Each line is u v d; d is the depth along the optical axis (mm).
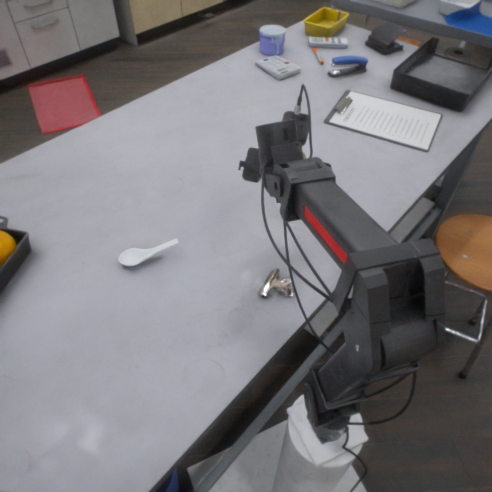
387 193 1089
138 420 698
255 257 937
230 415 1495
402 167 1163
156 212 1026
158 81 3082
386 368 439
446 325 1758
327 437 705
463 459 1413
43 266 909
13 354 772
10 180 1094
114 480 639
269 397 1541
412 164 1172
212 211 1032
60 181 1096
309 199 521
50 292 864
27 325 812
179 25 3721
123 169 1133
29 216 1008
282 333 811
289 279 854
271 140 626
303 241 972
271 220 1015
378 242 440
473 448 1437
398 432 1467
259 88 1437
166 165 1148
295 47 1657
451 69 1550
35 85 3000
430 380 1596
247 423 1478
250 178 772
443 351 1678
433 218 1877
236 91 1421
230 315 836
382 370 447
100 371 753
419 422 1492
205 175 1123
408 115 1333
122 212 1024
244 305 852
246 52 1619
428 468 1393
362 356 433
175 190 1081
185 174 1124
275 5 4131
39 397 720
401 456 1416
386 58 1608
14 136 2591
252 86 1445
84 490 629
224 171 1136
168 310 841
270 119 1310
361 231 457
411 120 1314
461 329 1746
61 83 3028
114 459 658
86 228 986
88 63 3247
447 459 1412
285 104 1371
